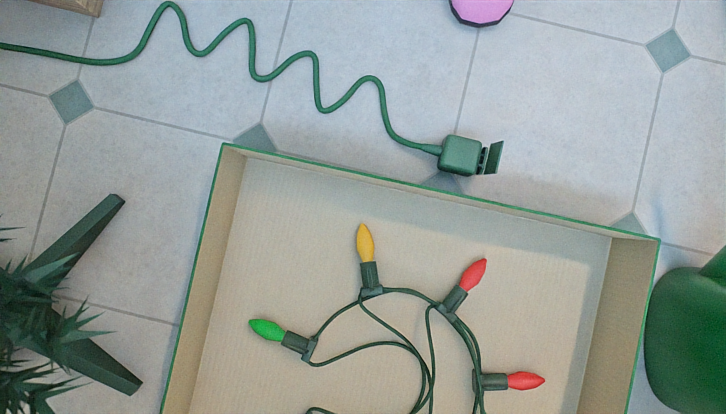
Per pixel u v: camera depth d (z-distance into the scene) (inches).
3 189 21.25
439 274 21.03
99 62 21.19
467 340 20.13
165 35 21.52
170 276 21.12
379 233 21.09
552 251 21.07
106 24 21.53
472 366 20.88
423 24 21.55
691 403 18.46
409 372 20.87
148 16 21.55
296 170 21.18
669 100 21.45
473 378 20.42
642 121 21.41
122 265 21.13
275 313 20.95
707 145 21.38
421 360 20.45
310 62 21.48
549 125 21.40
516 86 21.46
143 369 20.97
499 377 20.19
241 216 21.10
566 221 18.16
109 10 21.55
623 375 18.01
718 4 21.61
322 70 21.47
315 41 21.52
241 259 21.03
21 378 11.80
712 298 17.97
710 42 21.55
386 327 20.11
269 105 21.41
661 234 21.23
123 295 21.08
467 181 21.30
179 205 21.23
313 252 21.05
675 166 21.34
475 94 21.44
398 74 21.47
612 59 21.51
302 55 21.25
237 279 21.00
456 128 21.38
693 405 18.39
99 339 21.01
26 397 12.06
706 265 19.51
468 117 21.40
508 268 21.04
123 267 21.13
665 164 21.34
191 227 21.20
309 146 21.34
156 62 21.47
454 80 21.46
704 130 21.40
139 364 20.97
